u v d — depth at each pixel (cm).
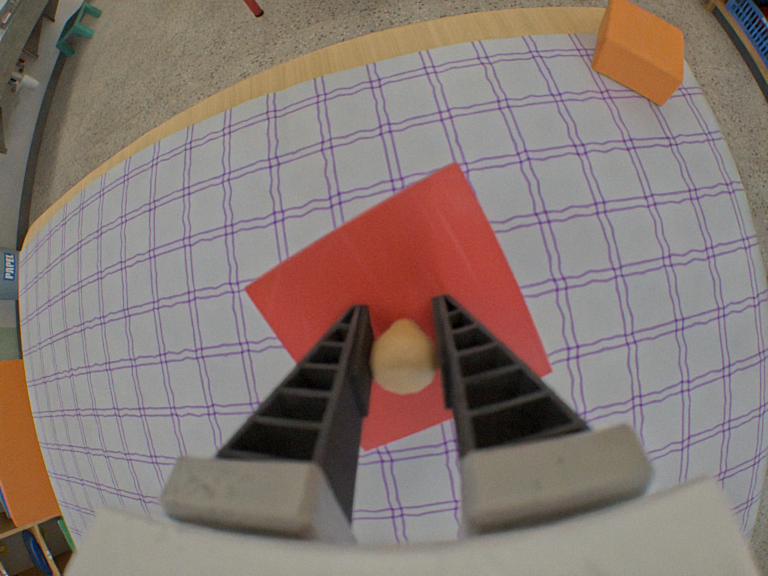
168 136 22.6
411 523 17.7
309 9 100.8
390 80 18.9
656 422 14.9
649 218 15.5
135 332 22.4
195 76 110.4
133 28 127.6
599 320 16.1
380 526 18.0
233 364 20.4
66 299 25.0
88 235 24.5
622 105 15.8
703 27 66.0
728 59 64.0
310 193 19.6
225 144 21.2
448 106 18.1
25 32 82.6
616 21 12.6
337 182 19.3
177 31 116.7
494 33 17.7
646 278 15.5
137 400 22.3
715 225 14.1
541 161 17.0
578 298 16.4
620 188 15.9
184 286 21.4
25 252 28.1
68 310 24.9
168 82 114.0
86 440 24.0
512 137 17.3
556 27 16.7
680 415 14.6
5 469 36.5
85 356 24.0
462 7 88.6
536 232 17.0
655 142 15.3
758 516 56.9
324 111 19.6
